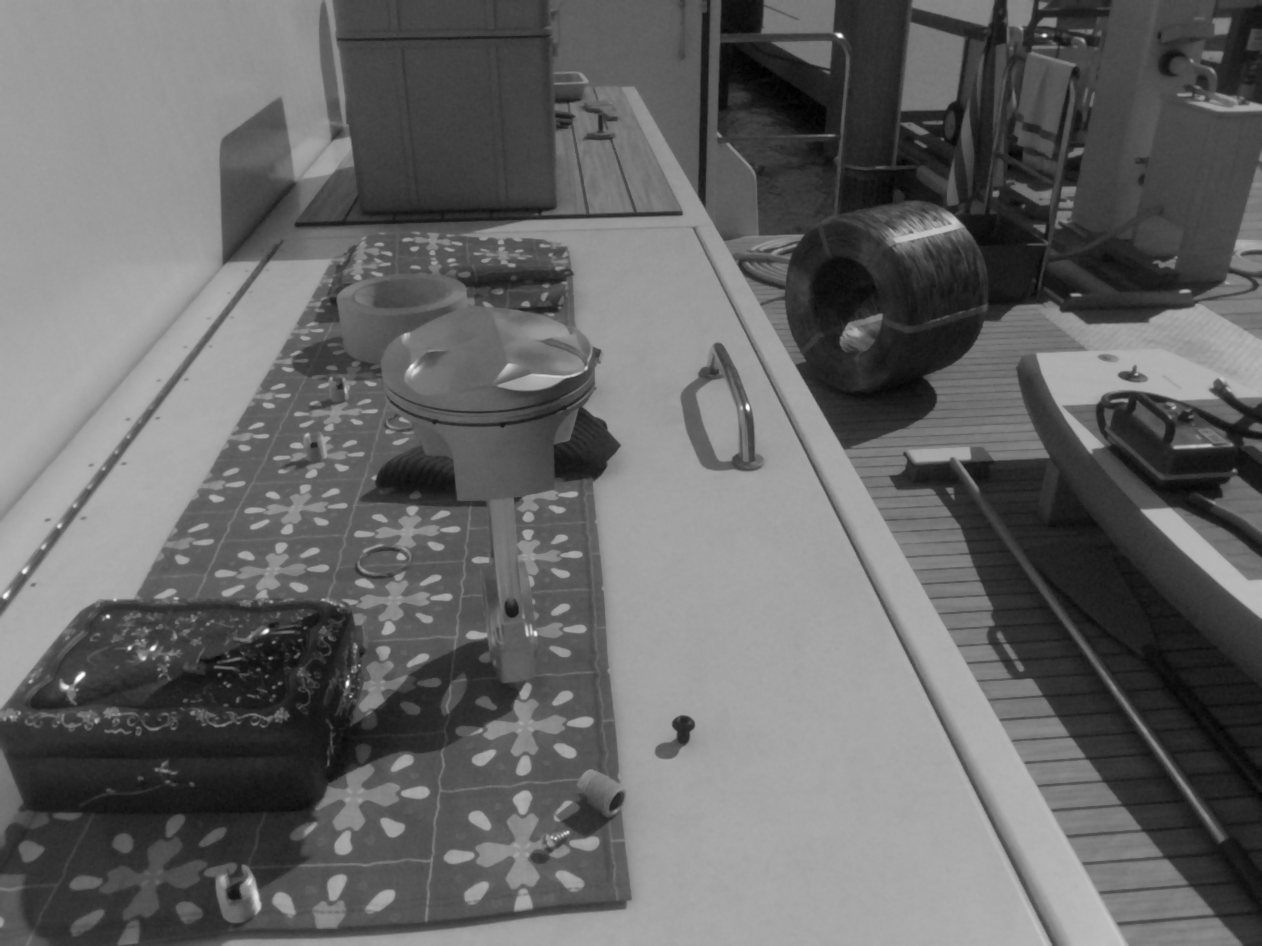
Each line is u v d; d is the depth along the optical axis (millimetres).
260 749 423
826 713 499
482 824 435
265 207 1335
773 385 853
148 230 941
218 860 419
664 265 1129
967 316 2848
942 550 2287
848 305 3114
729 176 4404
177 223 1016
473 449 415
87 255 815
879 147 5969
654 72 3094
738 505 673
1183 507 1939
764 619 565
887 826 437
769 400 817
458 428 411
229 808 439
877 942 388
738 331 951
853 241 2813
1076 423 2259
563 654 534
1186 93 4062
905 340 2762
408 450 697
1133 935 1428
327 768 453
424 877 411
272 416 789
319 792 446
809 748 478
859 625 560
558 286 1002
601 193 1395
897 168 5969
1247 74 6208
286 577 597
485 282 1007
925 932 392
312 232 1255
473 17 1203
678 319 980
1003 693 1869
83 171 815
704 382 849
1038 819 440
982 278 2851
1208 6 3914
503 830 432
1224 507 1893
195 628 477
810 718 496
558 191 1407
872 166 5976
